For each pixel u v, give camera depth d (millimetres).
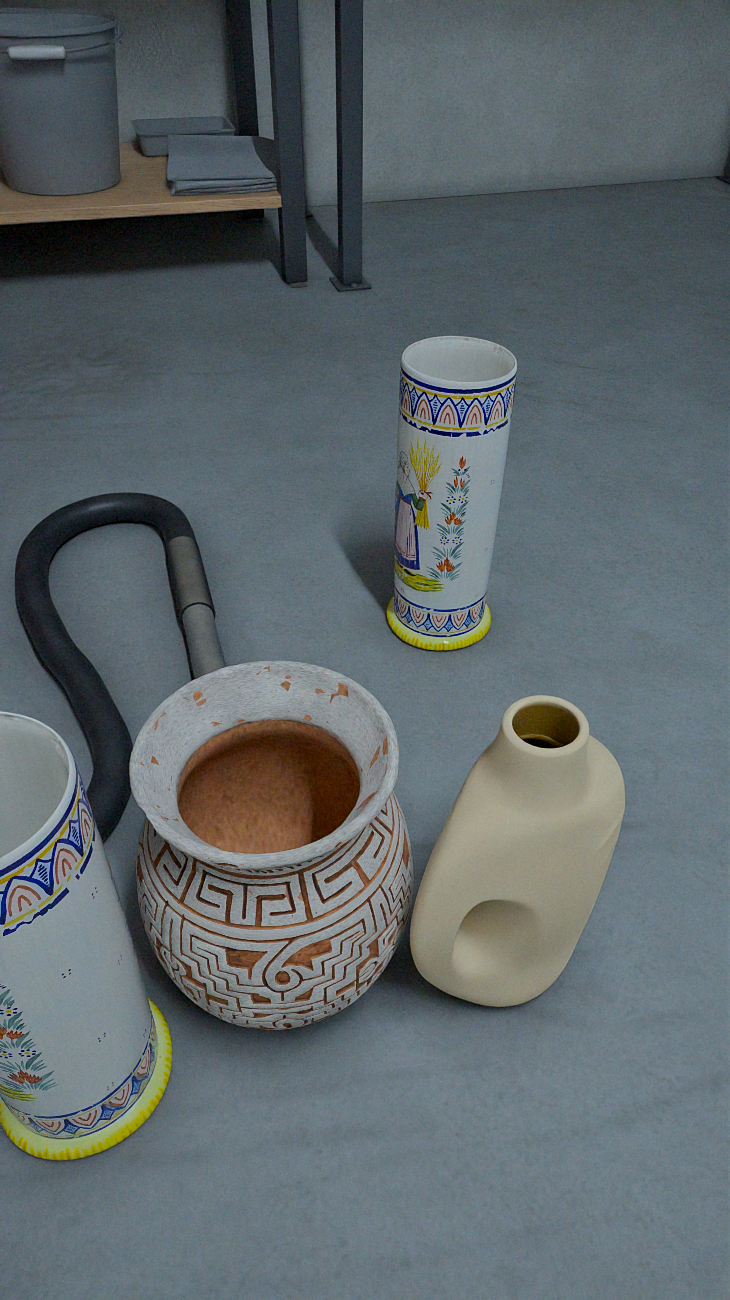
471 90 2113
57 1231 539
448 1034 631
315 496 1172
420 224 2076
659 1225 545
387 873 549
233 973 524
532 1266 528
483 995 611
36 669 912
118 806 750
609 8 2088
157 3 1842
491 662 929
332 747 591
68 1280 521
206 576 1036
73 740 838
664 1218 548
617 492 1189
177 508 1085
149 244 1938
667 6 2121
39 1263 527
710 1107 597
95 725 807
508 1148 576
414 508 843
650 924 699
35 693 885
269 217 2101
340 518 1133
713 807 788
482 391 753
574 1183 562
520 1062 617
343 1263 528
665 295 1746
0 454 1242
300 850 471
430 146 2166
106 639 948
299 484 1194
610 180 2348
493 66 2094
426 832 763
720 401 1398
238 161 1766
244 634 958
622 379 1455
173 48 1897
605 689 900
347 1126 584
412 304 1696
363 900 531
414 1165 568
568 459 1255
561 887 535
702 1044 629
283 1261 529
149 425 1314
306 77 2000
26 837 513
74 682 850
